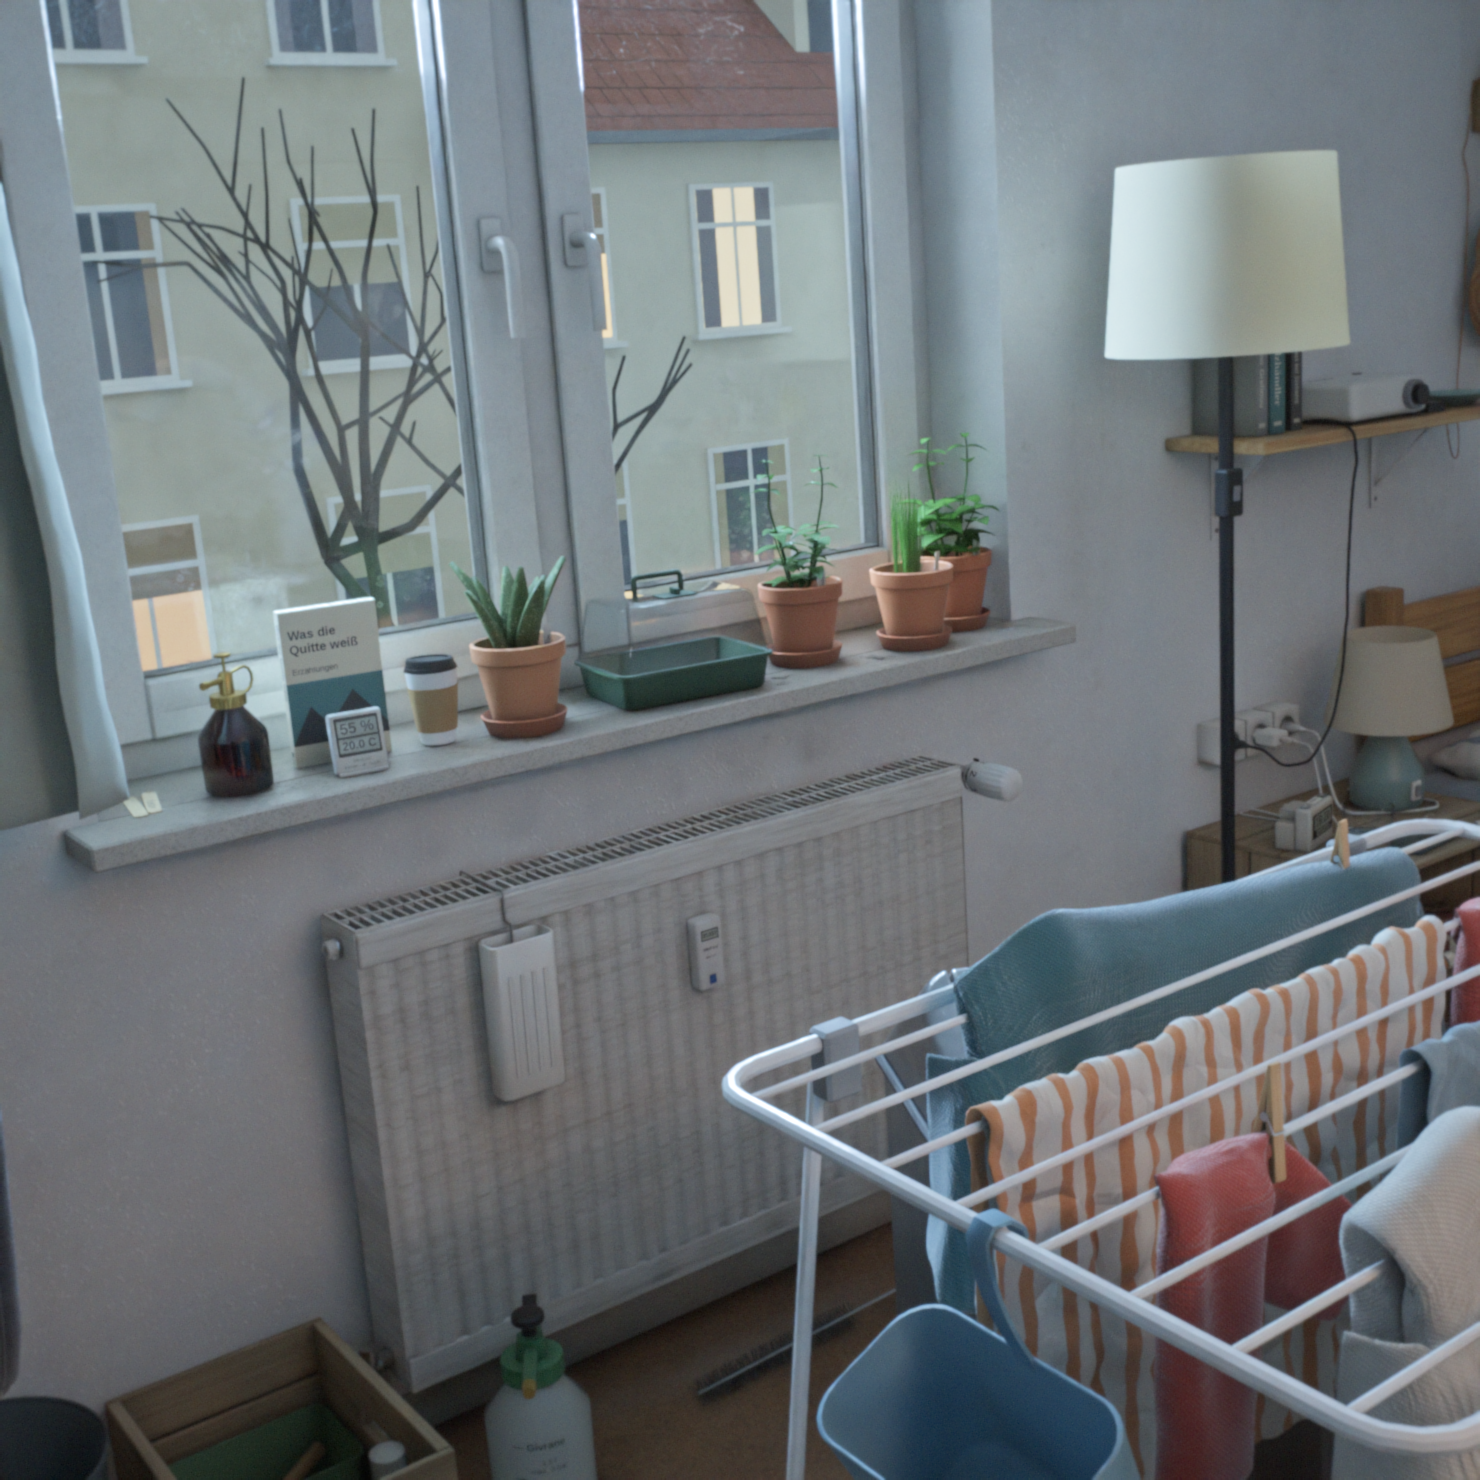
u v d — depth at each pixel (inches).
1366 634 126.25
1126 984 54.58
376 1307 90.92
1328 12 120.40
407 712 96.19
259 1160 88.27
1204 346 98.95
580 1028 91.93
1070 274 110.48
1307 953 60.11
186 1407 87.13
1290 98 119.53
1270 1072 43.32
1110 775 119.44
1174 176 98.33
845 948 101.59
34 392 70.09
